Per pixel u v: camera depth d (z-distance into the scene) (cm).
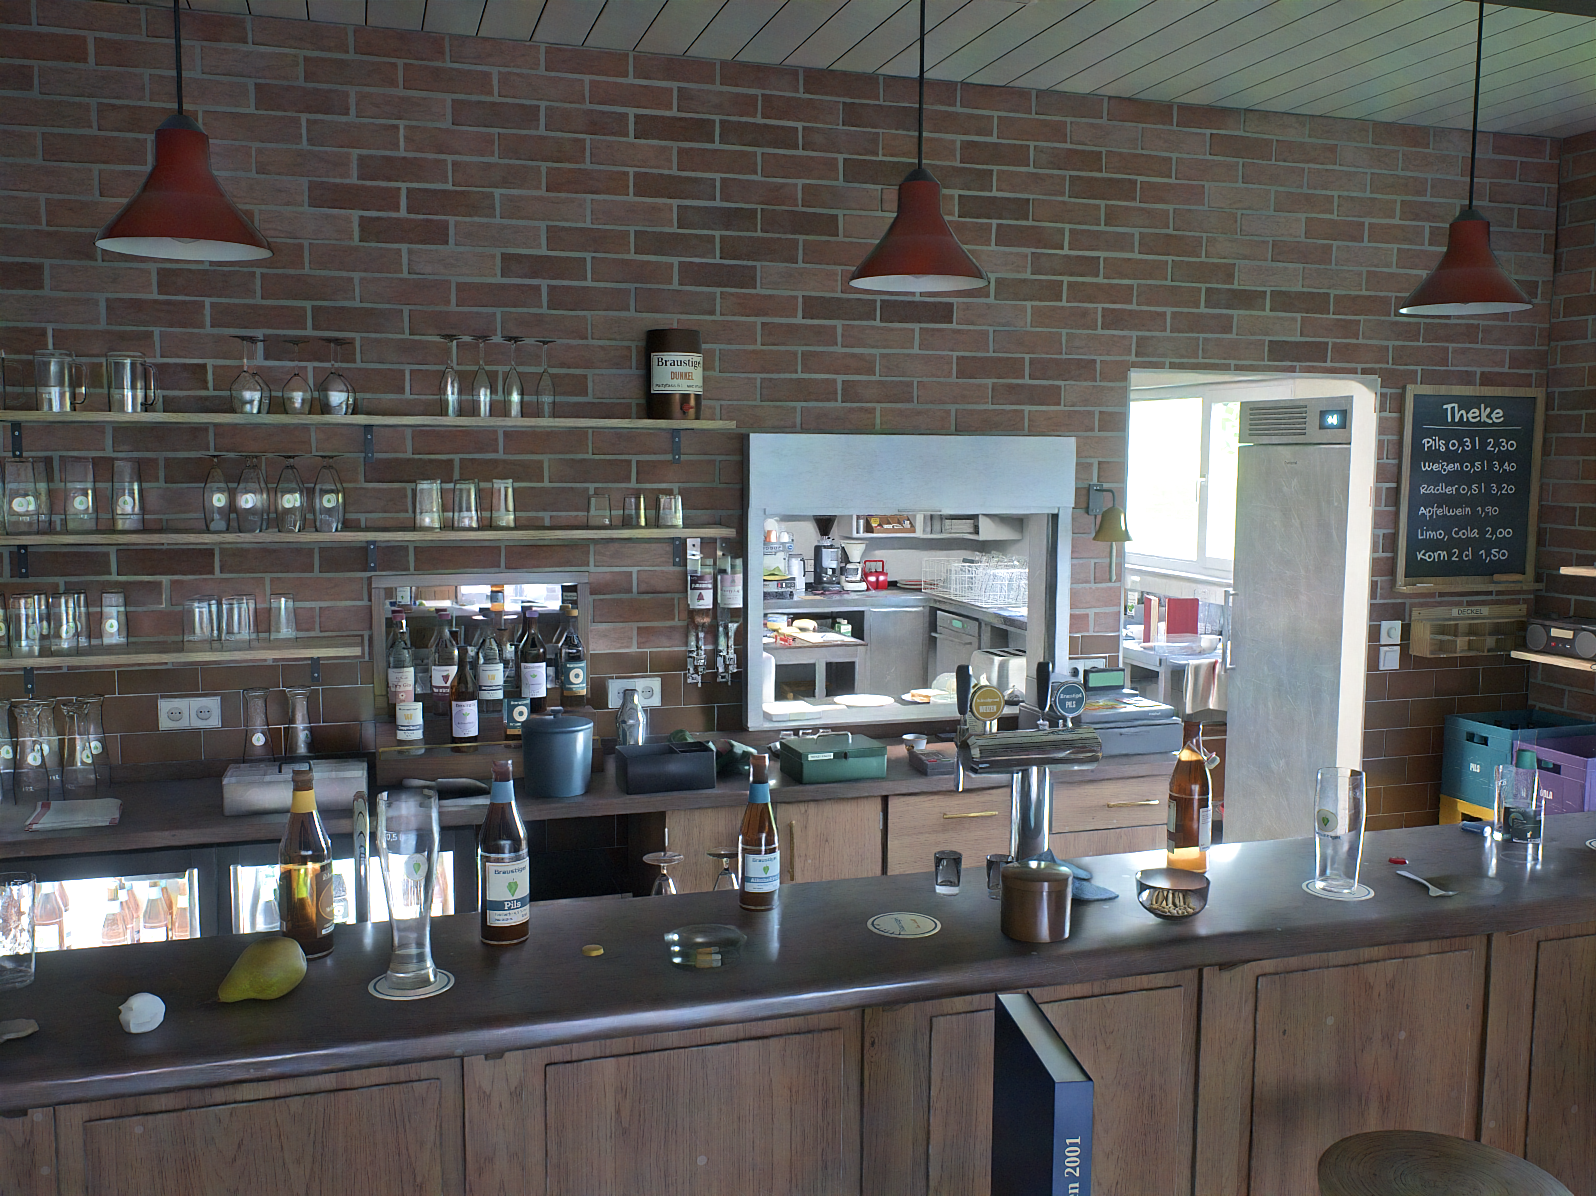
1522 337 499.0
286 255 373.2
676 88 400.2
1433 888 222.1
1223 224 457.8
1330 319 474.0
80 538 345.1
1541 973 248.6
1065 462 440.7
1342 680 503.4
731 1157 205.0
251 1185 184.6
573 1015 172.7
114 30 355.8
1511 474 502.0
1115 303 449.0
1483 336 493.7
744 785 375.0
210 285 368.3
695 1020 177.1
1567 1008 251.3
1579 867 235.8
